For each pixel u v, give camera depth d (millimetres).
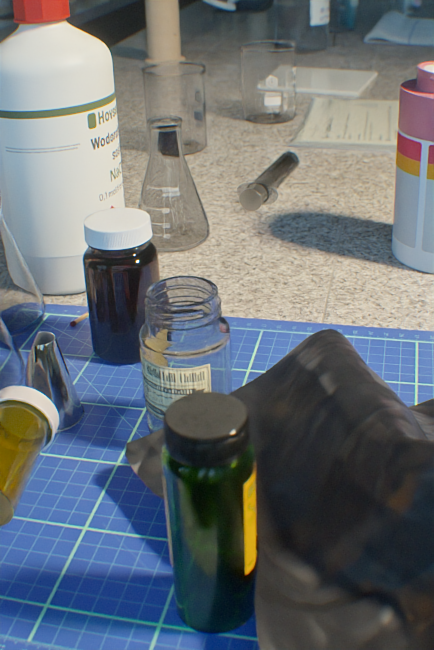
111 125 569
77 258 586
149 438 403
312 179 808
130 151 915
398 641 306
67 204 565
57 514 387
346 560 340
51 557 361
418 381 478
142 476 385
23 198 565
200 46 1506
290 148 903
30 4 524
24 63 520
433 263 603
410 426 334
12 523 382
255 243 672
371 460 332
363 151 886
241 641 316
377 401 350
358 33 1600
